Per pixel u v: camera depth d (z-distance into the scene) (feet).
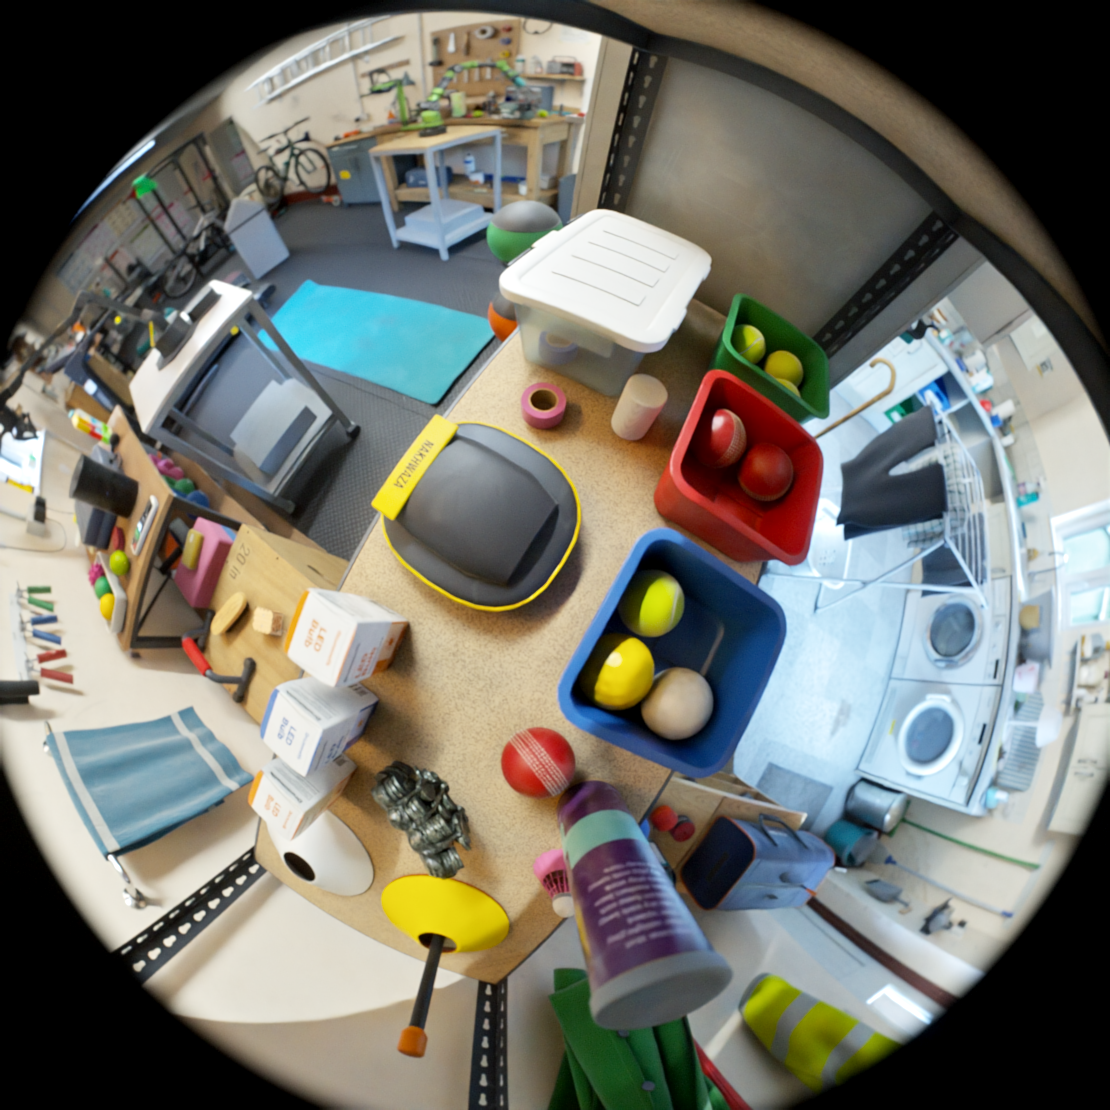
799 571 4.337
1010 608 2.043
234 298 1.457
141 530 1.116
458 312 4.779
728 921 1.880
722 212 0.943
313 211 5.464
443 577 0.994
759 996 0.627
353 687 0.973
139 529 1.113
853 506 2.797
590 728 0.797
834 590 4.634
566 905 0.736
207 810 0.802
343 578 1.091
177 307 4.473
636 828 0.756
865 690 4.424
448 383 4.449
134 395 1.220
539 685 1.102
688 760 0.844
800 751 4.144
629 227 1.014
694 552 0.894
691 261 1.002
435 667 1.078
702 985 0.224
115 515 1.091
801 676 4.339
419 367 4.530
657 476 1.260
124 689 0.875
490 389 1.258
